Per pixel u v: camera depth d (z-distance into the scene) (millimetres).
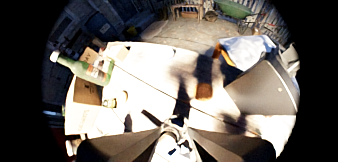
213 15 1108
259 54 181
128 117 172
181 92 162
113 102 195
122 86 216
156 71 199
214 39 1126
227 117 117
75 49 933
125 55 263
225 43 244
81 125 144
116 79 238
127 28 1935
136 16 1785
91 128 192
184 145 120
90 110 172
